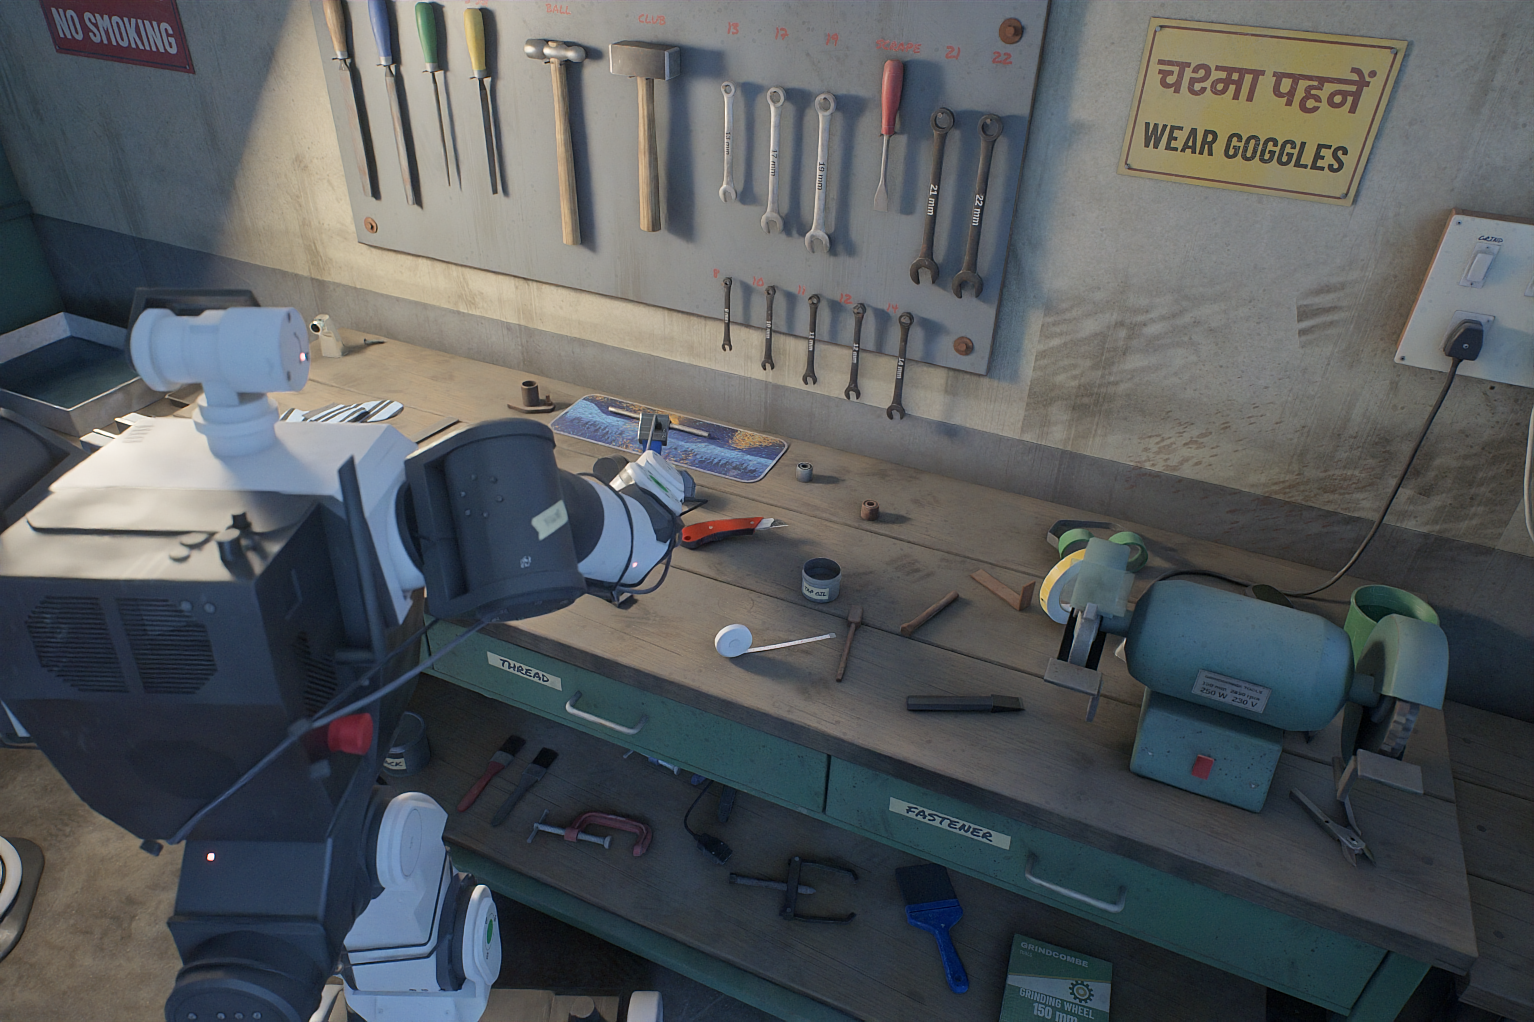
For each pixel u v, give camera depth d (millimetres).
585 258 1876
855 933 1816
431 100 1837
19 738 986
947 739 1283
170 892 2049
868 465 1817
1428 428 1391
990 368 1682
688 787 2076
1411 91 1265
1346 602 1533
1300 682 1114
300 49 1922
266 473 802
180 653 695
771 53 1544
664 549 1071
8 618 682
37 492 832
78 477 787
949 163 1520
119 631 687
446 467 836
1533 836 1410
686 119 1655
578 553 906
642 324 1924
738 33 1549
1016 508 1717
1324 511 1577
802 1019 1707
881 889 1892
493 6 1693
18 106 2326
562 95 1699
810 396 1853
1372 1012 1181
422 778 2076
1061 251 1538
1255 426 1553
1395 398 1453
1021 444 1729
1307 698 1114
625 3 1598
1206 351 1526
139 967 1917
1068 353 1615
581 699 1498
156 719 730
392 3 1768
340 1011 1639
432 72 1774
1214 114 1362
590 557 931
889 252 1629
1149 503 1689
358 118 1902
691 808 1967
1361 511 1554
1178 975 1767
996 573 1568
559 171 1772
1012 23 1388
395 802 1029
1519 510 1461
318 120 1992
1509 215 1289
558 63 1671
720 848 1931
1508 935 1282
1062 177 1484
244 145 2104
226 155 2139
